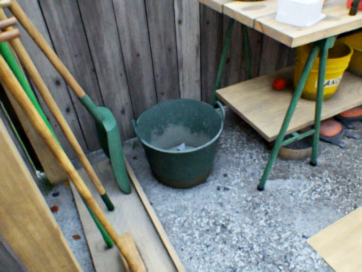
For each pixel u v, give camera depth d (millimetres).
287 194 1512
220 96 1672
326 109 1518
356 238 1307
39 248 652
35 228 615
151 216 1391
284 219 1405
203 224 1406
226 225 1395
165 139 1753
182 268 1200
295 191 1523
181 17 1520
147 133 1625
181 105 1668
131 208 1469
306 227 1368
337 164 1641
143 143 1401
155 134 1689
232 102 1606
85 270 1268
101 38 1400
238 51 1802
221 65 1649
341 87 1661
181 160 1388
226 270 1239
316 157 1601
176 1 1462
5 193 538
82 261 1299
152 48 1545
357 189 1509
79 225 1434
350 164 1635
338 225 1358
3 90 1337
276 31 1051
